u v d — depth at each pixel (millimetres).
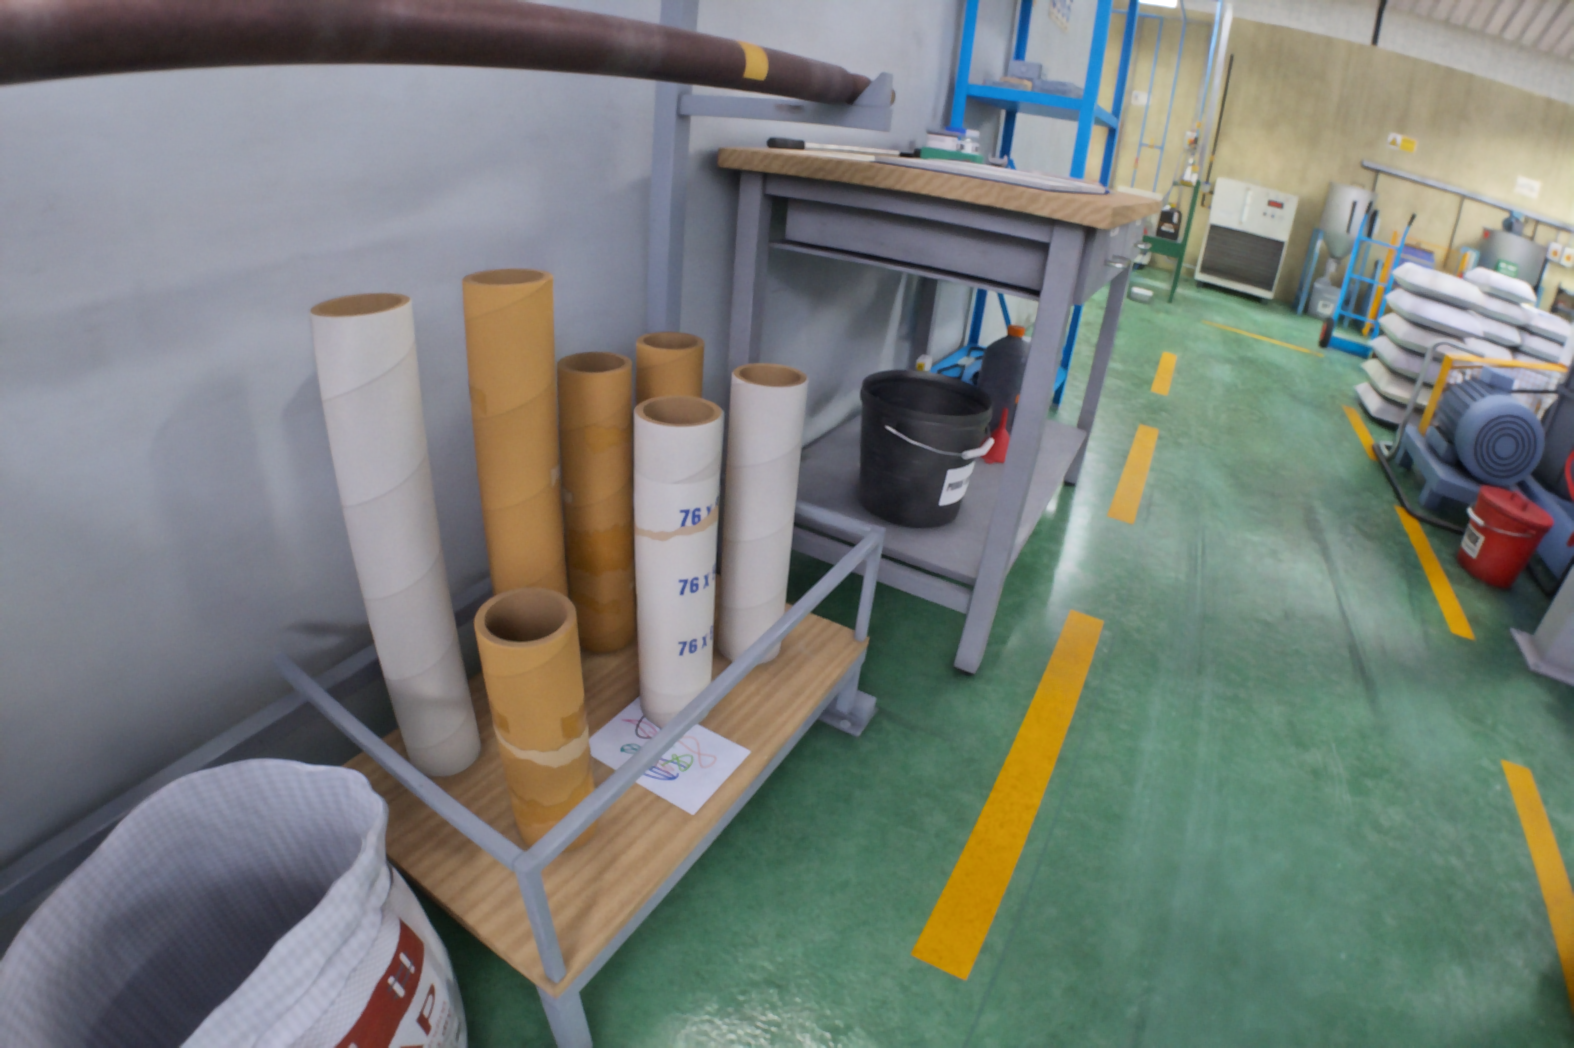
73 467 526
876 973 854
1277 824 1087
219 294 613
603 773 869
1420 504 2435
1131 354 3833
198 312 599
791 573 1666
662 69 569
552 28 454
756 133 1321
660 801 842
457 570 1025
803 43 1346
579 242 1038
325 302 604
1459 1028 720
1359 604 1743
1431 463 2405
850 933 905
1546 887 911
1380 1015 760
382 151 719
